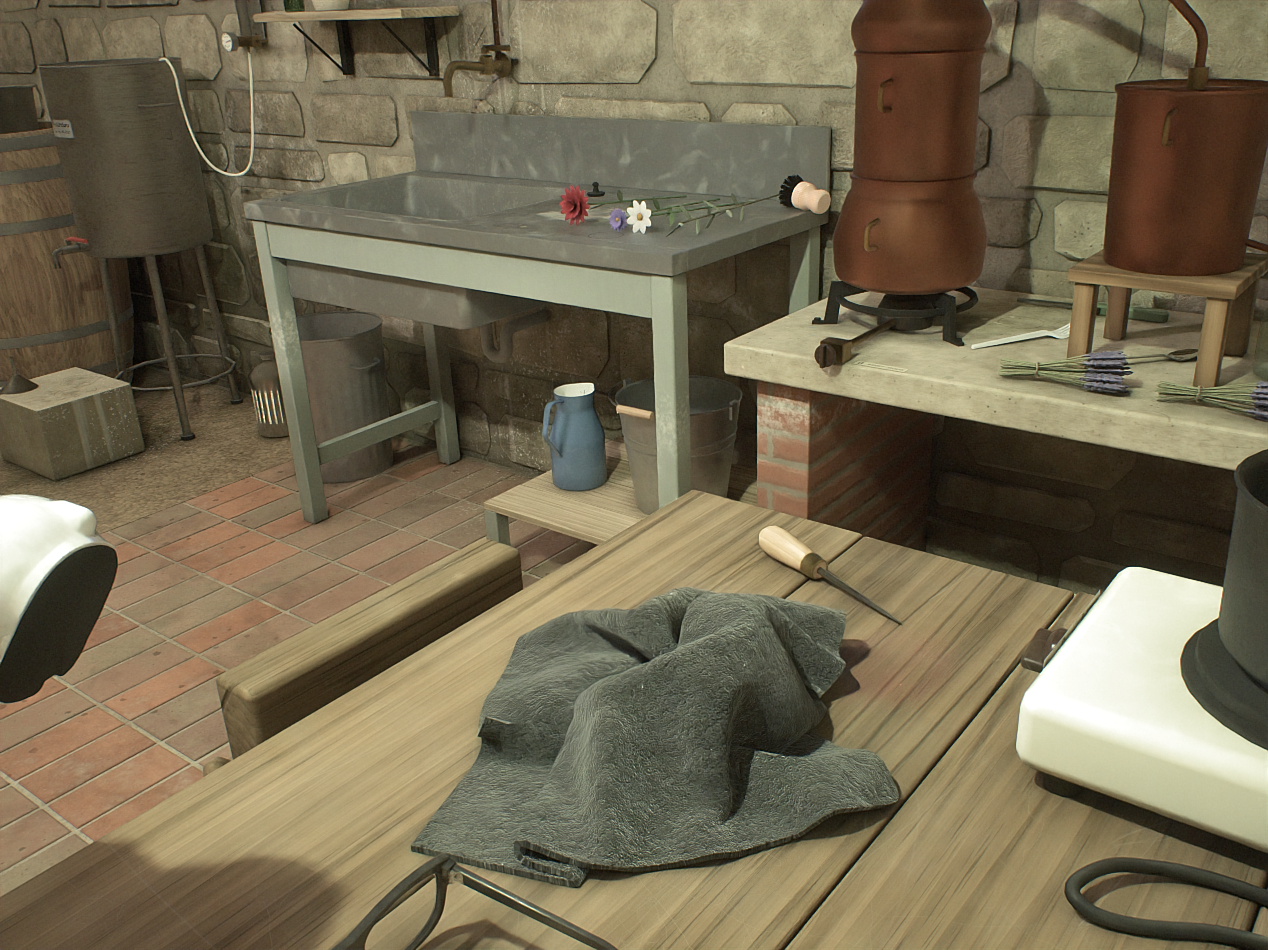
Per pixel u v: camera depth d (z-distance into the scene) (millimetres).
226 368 4005
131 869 594
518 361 3233
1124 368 1679
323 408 3251
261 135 3613
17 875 1866
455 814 618
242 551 2951
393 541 2972
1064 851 581
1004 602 817
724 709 615
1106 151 2085
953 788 630
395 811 629
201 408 4033
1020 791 625
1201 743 560
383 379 3363
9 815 2007
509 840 598
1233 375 1745
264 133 3585
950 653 757
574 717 656
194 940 547
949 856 581
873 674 737
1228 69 1925
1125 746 576
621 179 2756
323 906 564
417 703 725
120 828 624
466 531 3014
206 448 3662
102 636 2572
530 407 3278
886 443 2300
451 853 590
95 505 3268
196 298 4170
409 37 3055
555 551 2886
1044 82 2117
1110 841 587
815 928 540
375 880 580
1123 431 1628
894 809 618
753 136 2496
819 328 2069
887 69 1834
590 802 597
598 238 2200
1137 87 1707
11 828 1975
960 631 782
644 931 542
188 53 3672
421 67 3064
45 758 2158
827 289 2538
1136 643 645
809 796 602
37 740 2213
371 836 611
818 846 592
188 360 4339
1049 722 598
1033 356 1869
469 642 792
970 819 606
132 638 2560
